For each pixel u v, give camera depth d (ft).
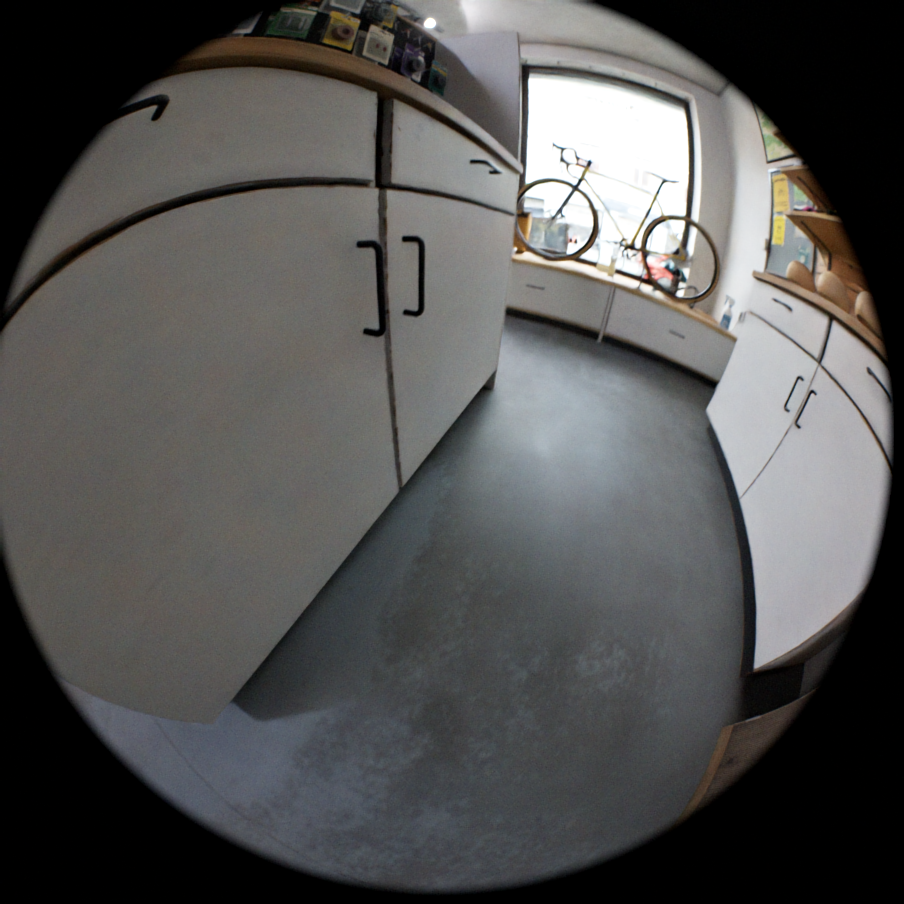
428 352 1.842
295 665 1.337
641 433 3.288
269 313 0.755
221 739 0.684
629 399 3.930
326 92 0.401
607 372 4.584
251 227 0.554
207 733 0.667
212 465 0.724
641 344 5.164
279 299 0.767
